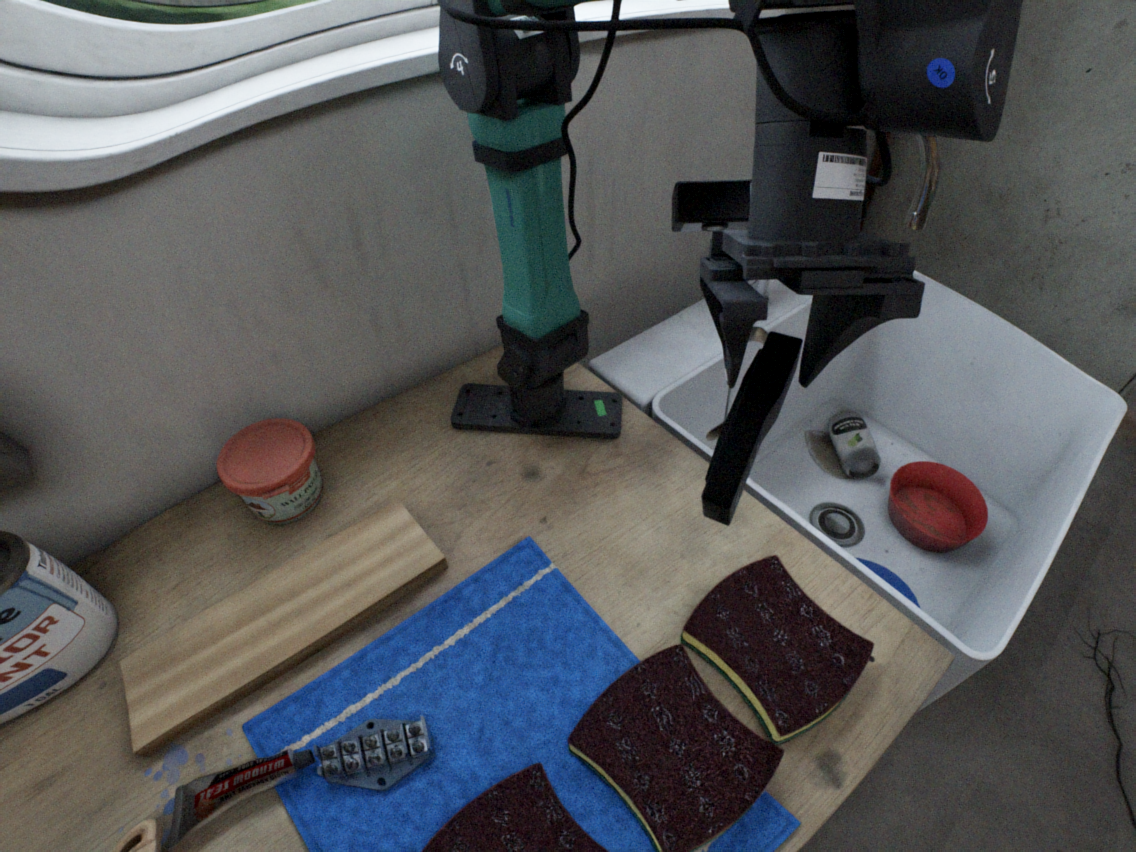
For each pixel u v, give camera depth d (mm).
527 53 419
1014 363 901
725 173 927
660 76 730
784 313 892
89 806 405
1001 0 205
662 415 735
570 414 691
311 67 502
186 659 464
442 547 575
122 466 539
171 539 572
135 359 499
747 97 860
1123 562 1554
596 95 684
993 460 996
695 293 1063
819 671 468
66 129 412
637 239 874
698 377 800
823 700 452
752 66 828
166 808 398
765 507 613
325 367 647
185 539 574
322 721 453
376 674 483
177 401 552
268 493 540
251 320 563
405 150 572
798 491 1042
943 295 956
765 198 299
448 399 722
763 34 275
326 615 504
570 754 442
